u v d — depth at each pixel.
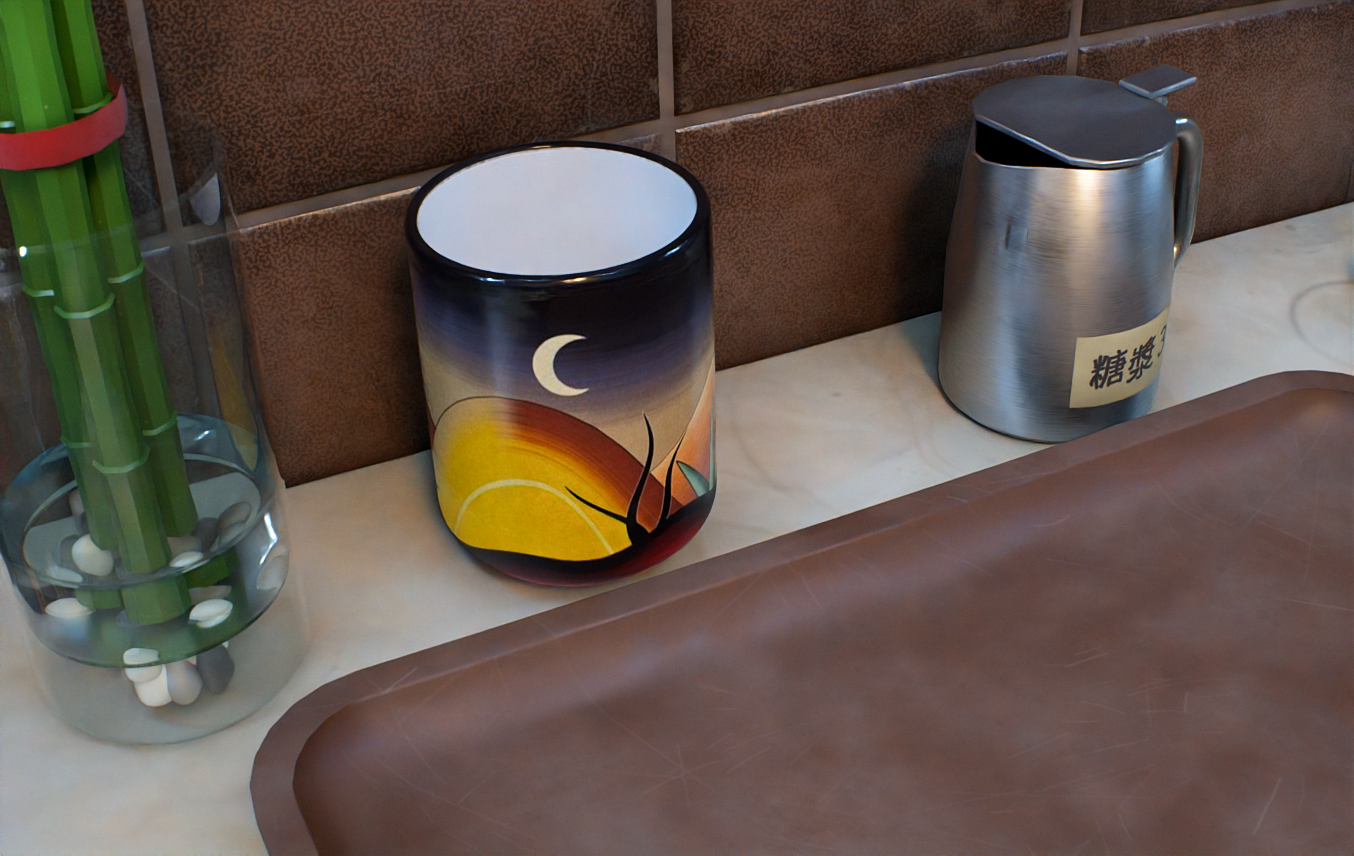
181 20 0.451
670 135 0.539
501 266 0.504
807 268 0.587
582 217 0.501
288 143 0.484
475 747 0.439
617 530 0.471
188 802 0.430
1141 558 0.495
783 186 0.565
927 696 0.451
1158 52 0.602
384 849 0.411
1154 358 0.544
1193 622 0.471
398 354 0.537
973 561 0.492
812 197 0.572
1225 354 0.591
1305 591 0.480
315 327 0.519
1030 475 0.503
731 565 0.473
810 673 0.460
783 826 0.415
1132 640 0.466
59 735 0.450
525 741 0.441
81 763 0.441
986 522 0.496
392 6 0.476
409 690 0.437
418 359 0.541
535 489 0.461
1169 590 0.483
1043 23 0.574
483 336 0.438
